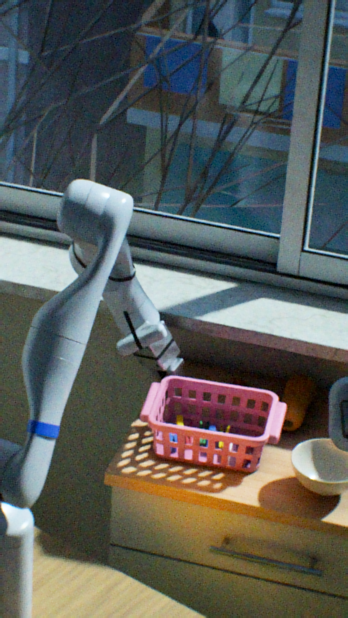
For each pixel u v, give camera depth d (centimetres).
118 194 282.3
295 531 309.8
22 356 282.2
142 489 313.4
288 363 341.3
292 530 309.9
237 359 344.0
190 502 311.8
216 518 313.2
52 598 302.6
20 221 353.8
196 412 328.3
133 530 319.5
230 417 330.9
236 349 343.1
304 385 331.9
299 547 311.2
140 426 326.6
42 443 280.0
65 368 280.4
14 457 279.7
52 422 281.0
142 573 323.6
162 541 318.9
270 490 312.5
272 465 318.9
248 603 320.1
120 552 322.7
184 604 324.3
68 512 373.0
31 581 294.0
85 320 281.2
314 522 306.6
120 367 352.3
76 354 281.3
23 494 279.2
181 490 311.2
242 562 316.2
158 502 315.0
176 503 314.0
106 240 280.4
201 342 344.5
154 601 303.6
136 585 306.9
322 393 339.7
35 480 280.3
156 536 318.7
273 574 315.5
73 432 362.9
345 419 257.9
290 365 341.4
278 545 312.3
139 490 313.7
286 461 320.2
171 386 326.6
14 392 362.3
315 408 335.2
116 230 280.5
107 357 352.1
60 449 365.8
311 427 329.8
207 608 323.2
